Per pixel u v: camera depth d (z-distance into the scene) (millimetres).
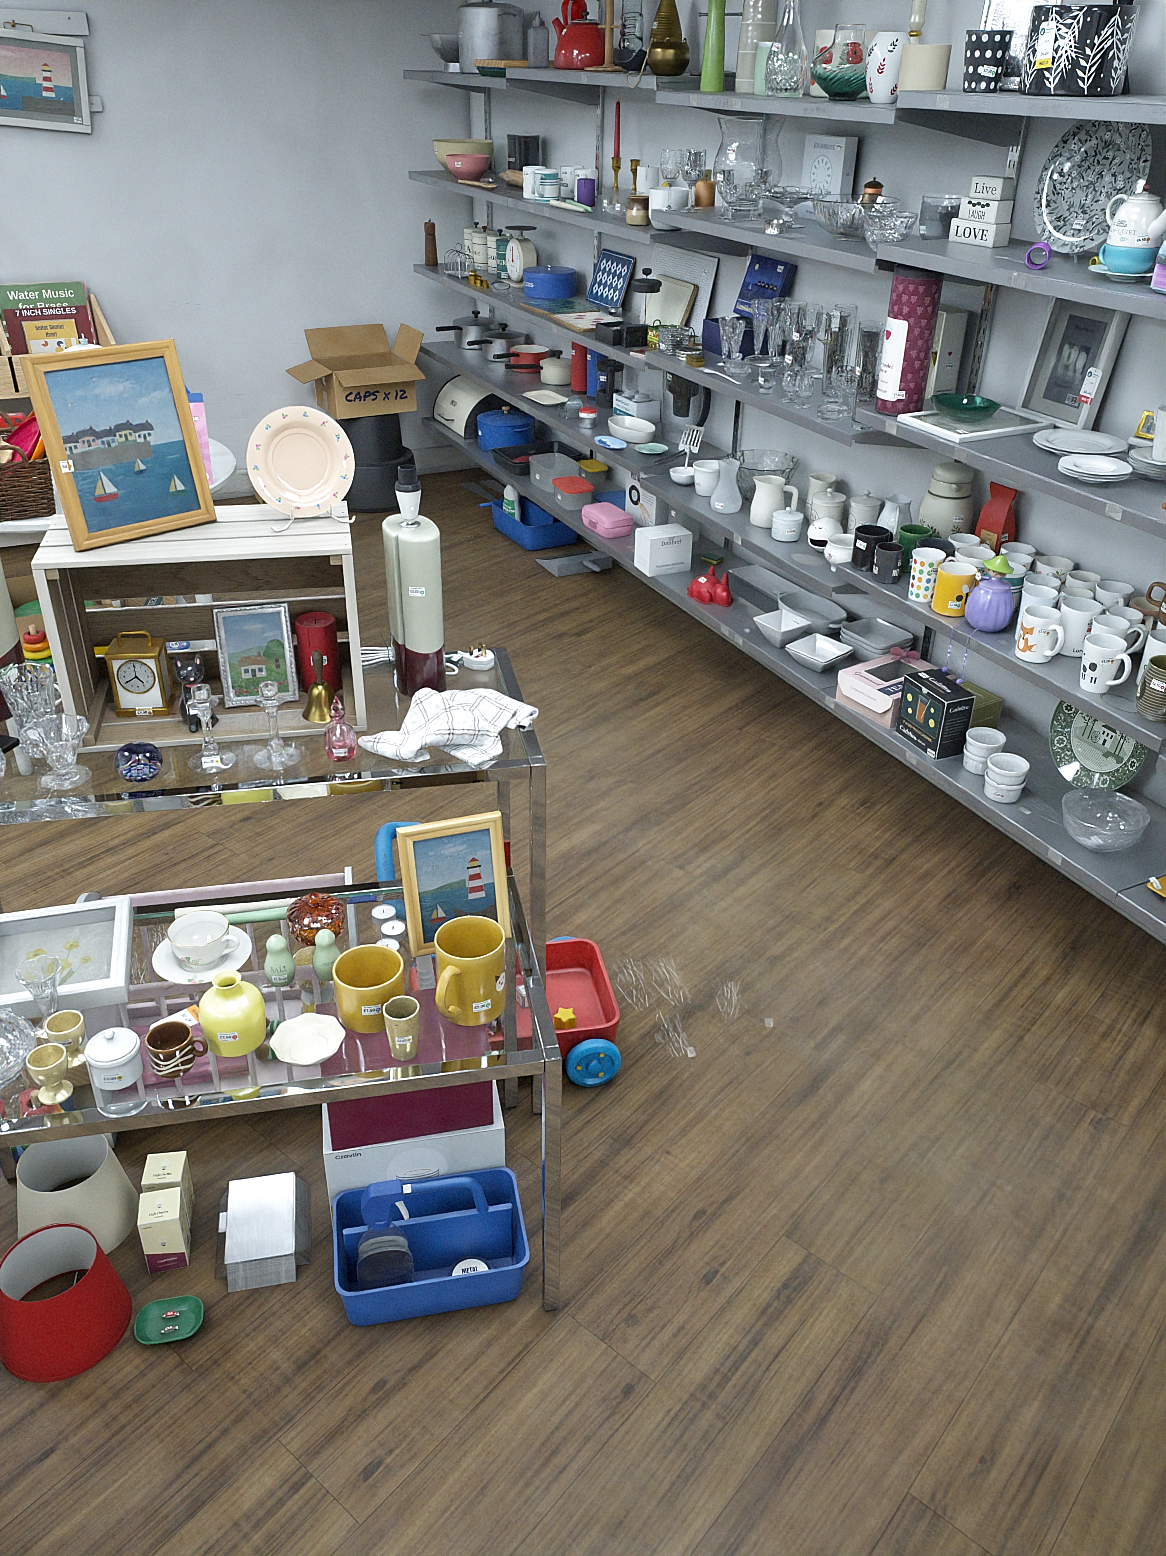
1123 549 2716
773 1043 2530
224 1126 2309
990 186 2604
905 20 2953
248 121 4848
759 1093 2408
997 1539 1701
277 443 1926
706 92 3226
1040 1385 1896
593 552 4957
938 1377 1903
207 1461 1770
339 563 1887
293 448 1939
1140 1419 1854
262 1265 2018
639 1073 2448
